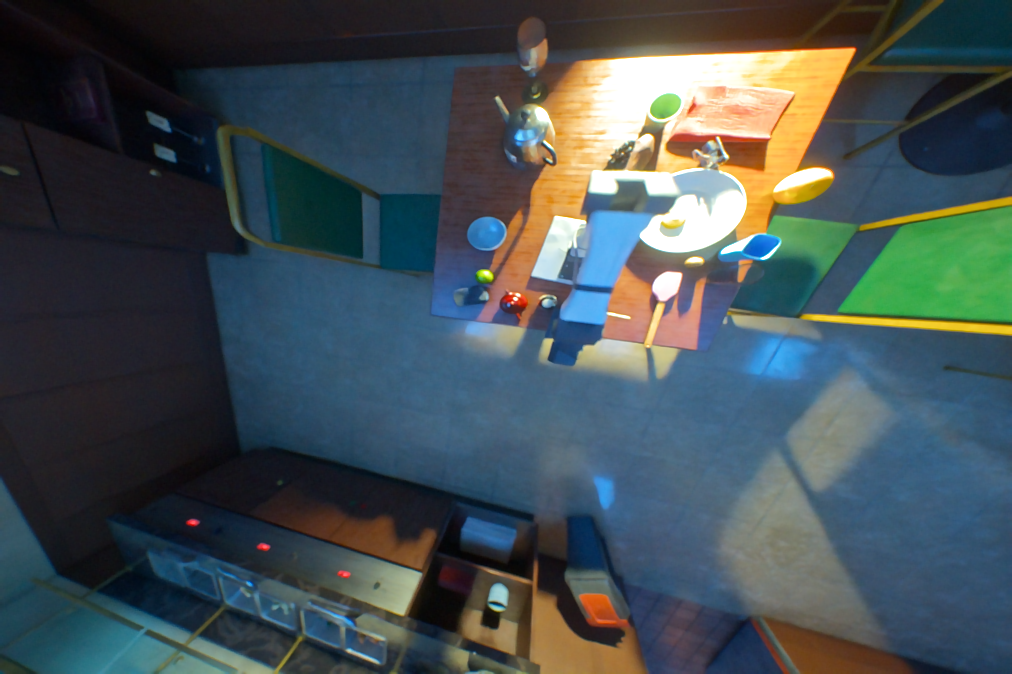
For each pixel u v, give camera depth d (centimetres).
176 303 177.6
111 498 169.8
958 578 141.9
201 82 150.4
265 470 197.1
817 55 49.9
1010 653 147.8
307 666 129.6
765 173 56.4
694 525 166.5
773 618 174.3
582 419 161.5
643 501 169.3
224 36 125.4
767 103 53.0
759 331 127.9
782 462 143.7
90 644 130.0
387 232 106.4
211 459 222.0
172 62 145.7
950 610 147.9
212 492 173.2
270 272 178.7
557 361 43.4
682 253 63.8
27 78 113.0
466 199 70.6
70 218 108.0
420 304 162.0
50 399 139.0
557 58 114.0
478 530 179.3
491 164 66.9
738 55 52.1
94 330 147.5
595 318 34.0
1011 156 94.2
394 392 186.2
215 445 222.4
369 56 127.3
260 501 170.5
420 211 101.1
